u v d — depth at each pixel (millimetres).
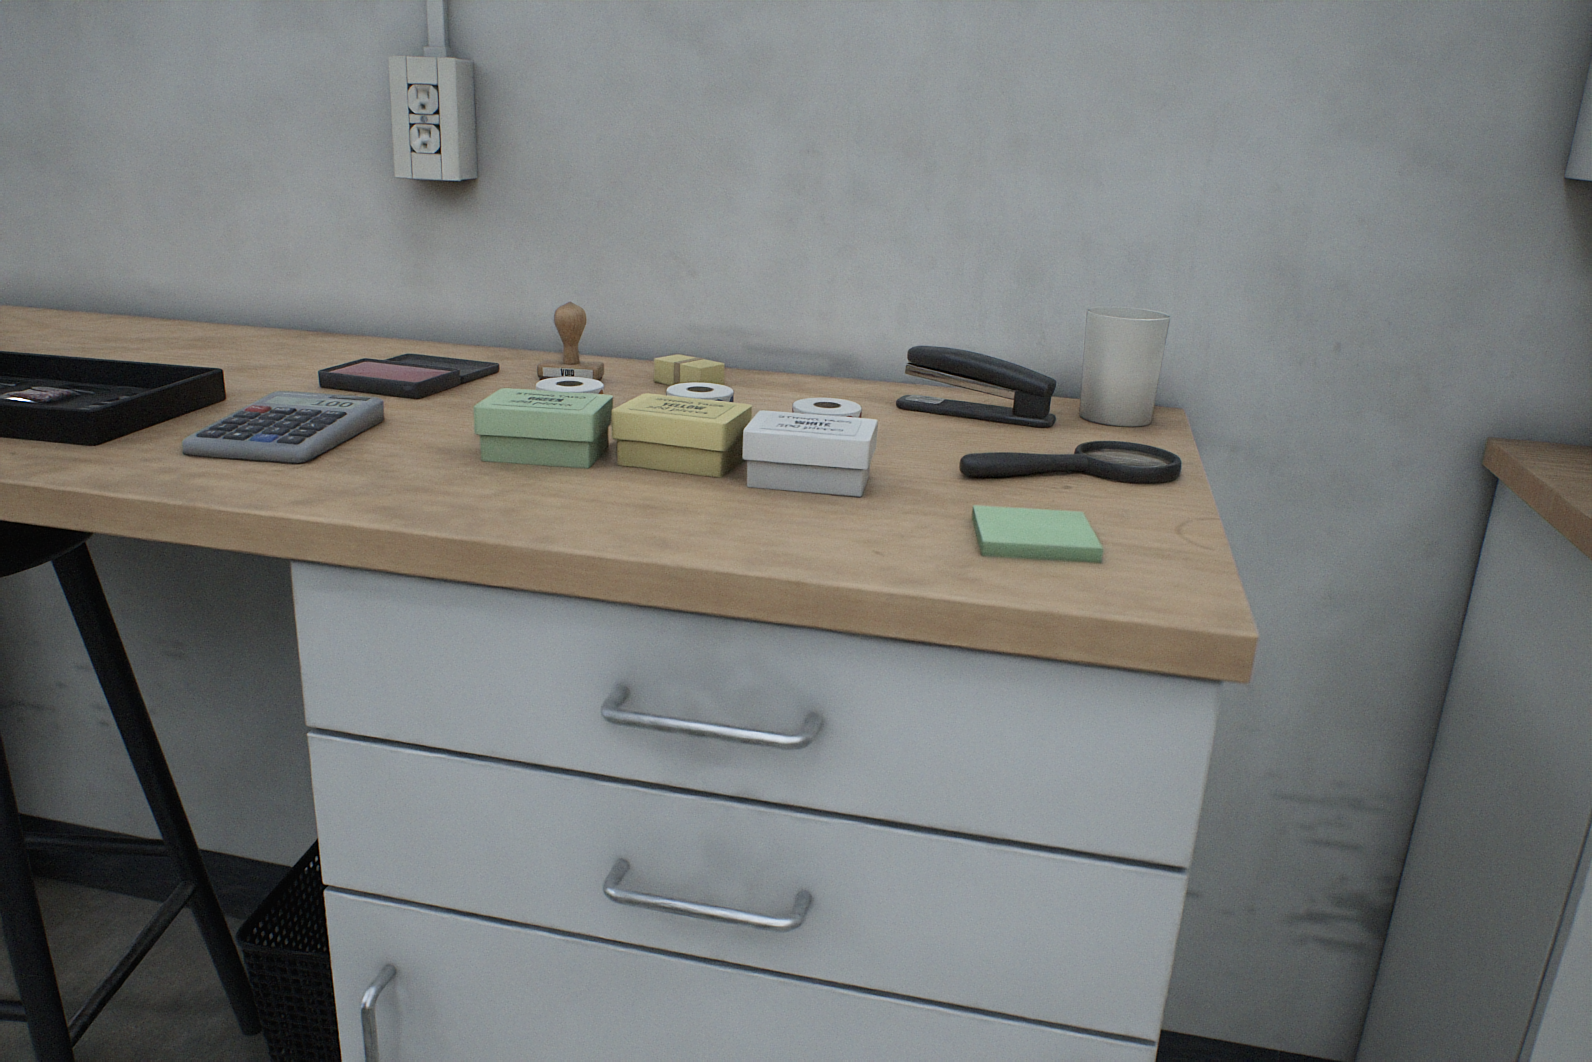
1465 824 1152
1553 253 1114
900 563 761
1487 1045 1037
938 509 869
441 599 805
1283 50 1112
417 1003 923
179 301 1456
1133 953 771
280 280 1416
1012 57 1166
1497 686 1114
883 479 935
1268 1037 1436
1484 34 1072
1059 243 1210
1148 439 1091
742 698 777
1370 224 1141
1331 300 1170
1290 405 1208
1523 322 1137
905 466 972
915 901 795
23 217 1468
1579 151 1062
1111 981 781
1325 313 1175
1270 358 1199
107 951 1662
